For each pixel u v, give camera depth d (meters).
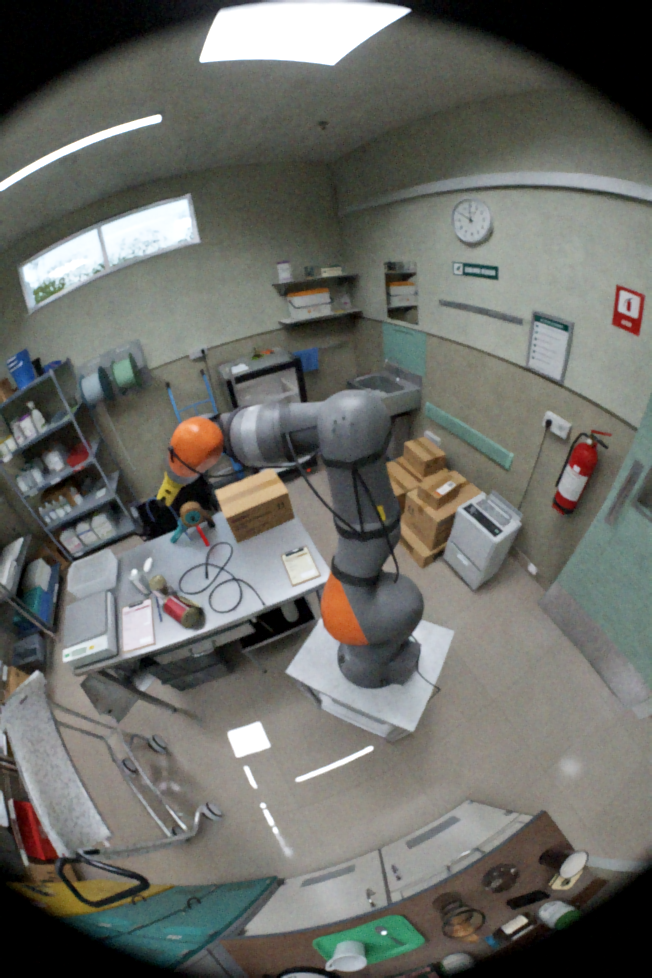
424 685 0.824
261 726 1.388
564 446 1.307
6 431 1.810
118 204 1.258
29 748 0.511
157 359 2.255
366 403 0.497
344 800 1.028
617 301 0.676
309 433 0.623
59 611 2.023
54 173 0.504
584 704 1.068
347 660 0.843
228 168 1.419
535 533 1.711
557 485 1.334
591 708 1.028
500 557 1.691
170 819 0.900
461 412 2.008
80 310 1.668
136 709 1.439
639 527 0.866
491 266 1.194
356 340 2.887
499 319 1.355
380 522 0.548
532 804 0.745
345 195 1.809
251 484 1.348
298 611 1.519
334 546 2.319
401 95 0.531
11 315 1.318
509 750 1.045
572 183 0.463
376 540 0.580
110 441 2.451
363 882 0.446
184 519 1.296
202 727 1.380
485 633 1.617
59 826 0.306
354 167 1.497
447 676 1.473
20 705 0.642
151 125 0.533
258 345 2.584
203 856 0.736
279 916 0.283
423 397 2.340
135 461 2.687
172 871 0.610
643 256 0.430
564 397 1.195
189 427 0.642
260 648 1.767
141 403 2.408
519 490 1.747
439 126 0.731
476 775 0.995
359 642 0.638
